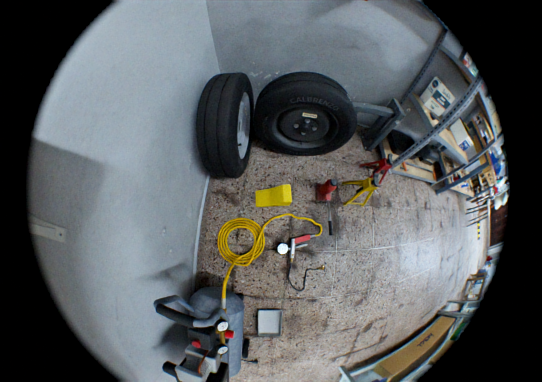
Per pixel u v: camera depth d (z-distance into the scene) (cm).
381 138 86.5
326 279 76.1
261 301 72.2
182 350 37.6
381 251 80.0
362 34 36.6
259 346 60.5
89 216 15.7
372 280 73.8
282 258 80.7
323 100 52.7
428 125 45.7
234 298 51.8
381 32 29.7
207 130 50.2
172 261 50.5
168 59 30.4
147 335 22.3
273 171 97.2
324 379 42.7
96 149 16.8
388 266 76.0
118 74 15.4
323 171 97.8
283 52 59.9
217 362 26.2
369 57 48.5
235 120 52.2
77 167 12.0
